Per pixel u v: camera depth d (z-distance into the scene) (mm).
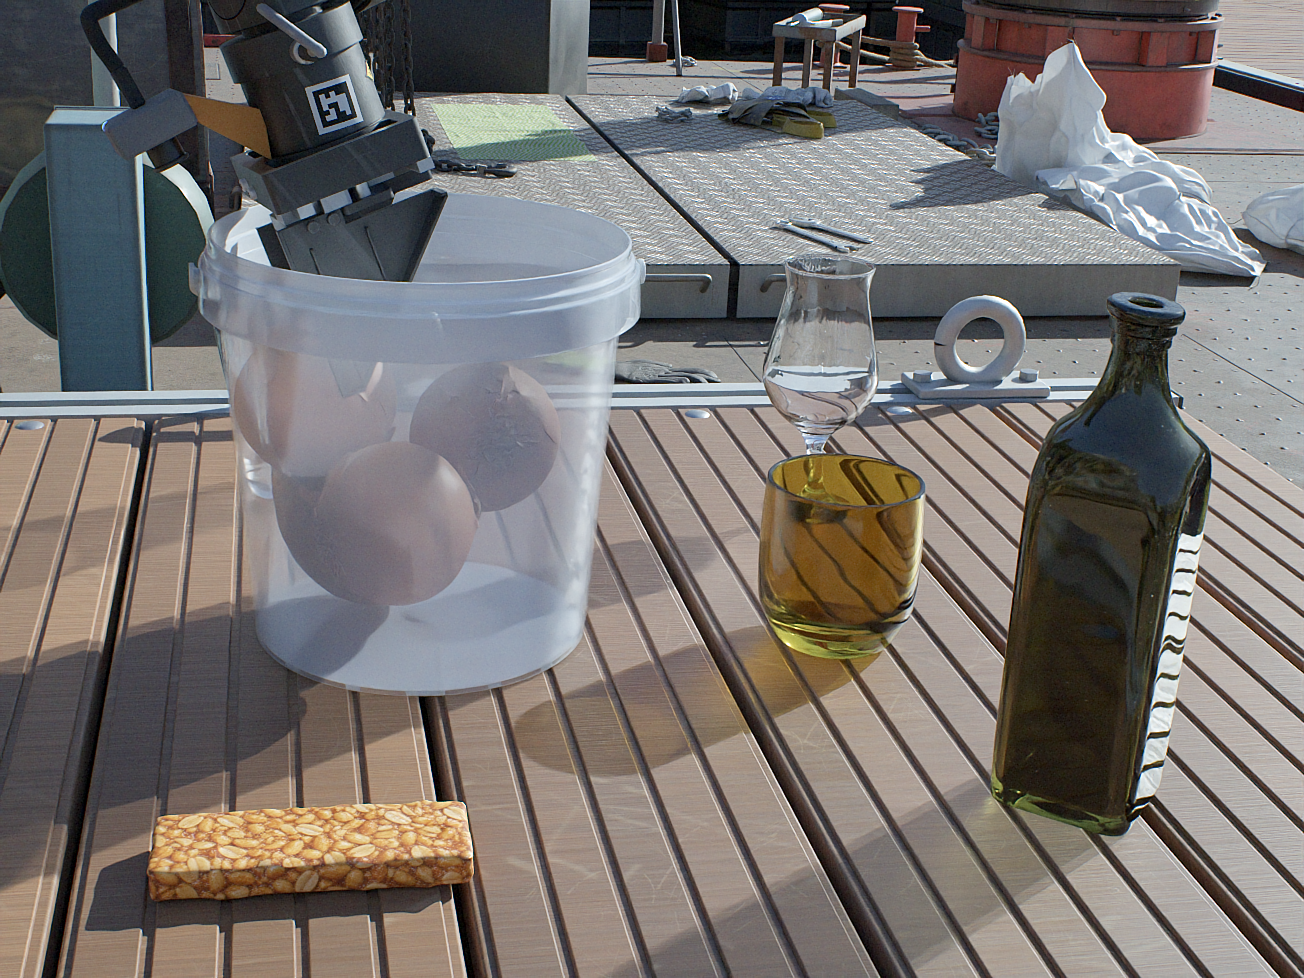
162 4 4300
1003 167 5123
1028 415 1274
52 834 706
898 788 767
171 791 737
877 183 4708
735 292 3856
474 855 705
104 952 633
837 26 7044
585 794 754
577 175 4617
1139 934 673
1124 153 4909
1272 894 703
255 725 793
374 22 4400
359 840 682
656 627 909
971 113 6584
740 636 904
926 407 1280
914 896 690
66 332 1482
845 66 8013
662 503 1075
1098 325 3953
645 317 3773
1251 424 3322
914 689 858
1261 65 8933
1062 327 3922
